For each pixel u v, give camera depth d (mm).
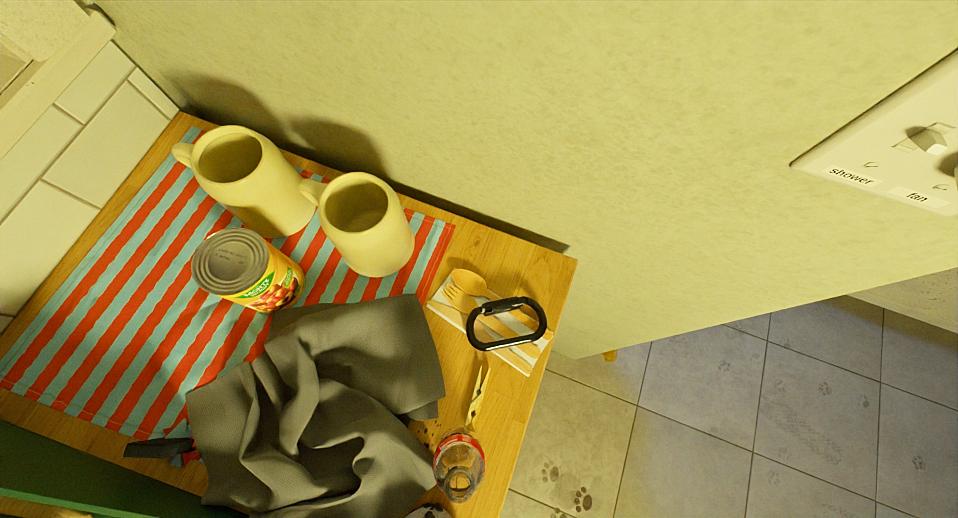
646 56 263
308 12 340
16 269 463
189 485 436
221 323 489
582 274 646
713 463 1318
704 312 608
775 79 248
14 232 448
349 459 447
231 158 485
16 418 448
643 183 380
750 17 222
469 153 442
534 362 492
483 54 309
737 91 263
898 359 1461
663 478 1295
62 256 503
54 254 494
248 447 412
